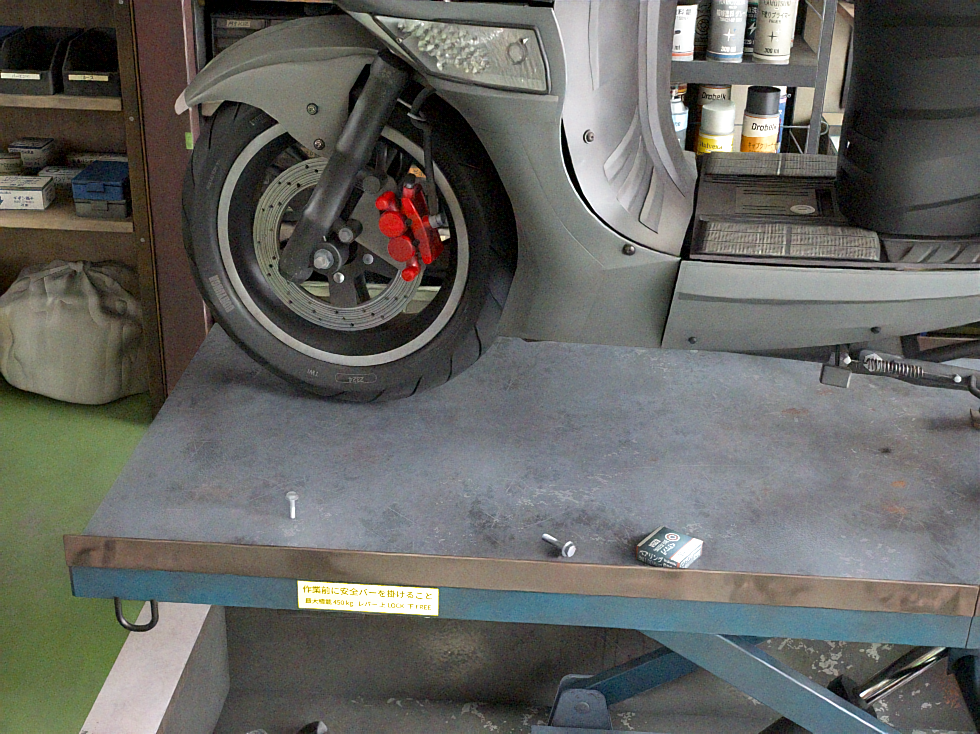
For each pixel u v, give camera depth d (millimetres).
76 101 2416
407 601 1407
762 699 1558
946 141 1376
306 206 1583
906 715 2244
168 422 1697
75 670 1967
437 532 1475
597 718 2133
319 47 1535
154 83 2354
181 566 1403
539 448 1658
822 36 2375
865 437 1705
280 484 1562
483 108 1369
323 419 1715
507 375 1848
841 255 1386
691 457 1646
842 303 1386
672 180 1519
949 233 1419
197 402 1750
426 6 1355
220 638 2222
